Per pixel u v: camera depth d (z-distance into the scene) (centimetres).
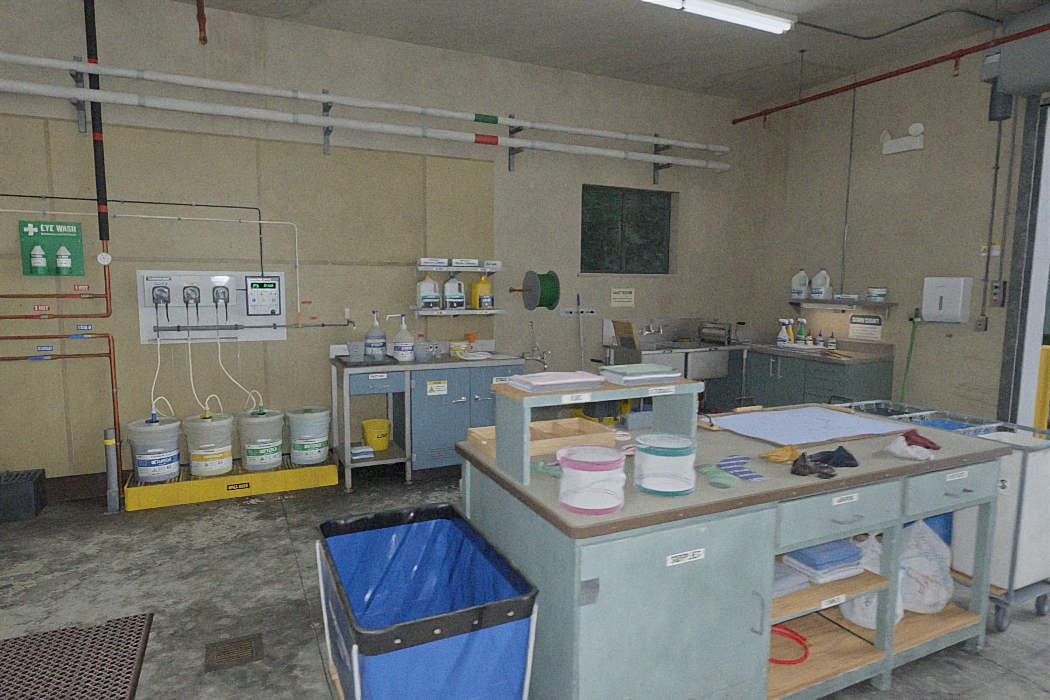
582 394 197.0
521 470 194.6
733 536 186.4
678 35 465.4
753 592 192.3
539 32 462.1
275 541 356.4
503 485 200.4
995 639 264.7
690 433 221.1
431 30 460.2
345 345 484.8
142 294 424.6
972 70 461.8
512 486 193.9
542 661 189.2
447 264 514.9
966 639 259.4
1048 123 422.3
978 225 462.4
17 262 394.1
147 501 403.5
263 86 426.9
